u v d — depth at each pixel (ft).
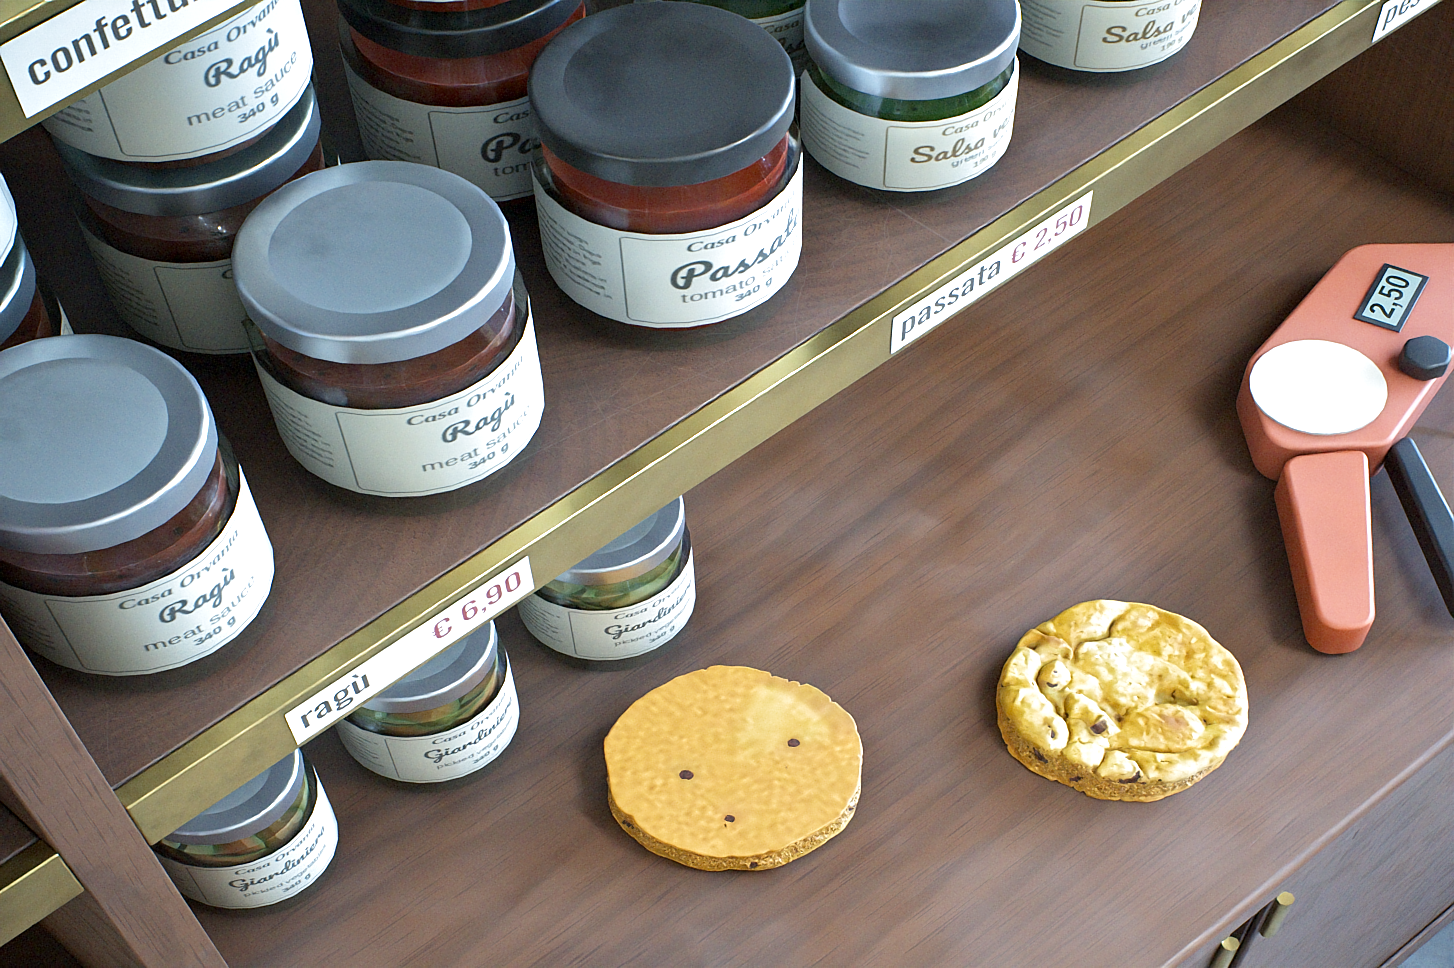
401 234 2.226
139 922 2.469
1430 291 3.974
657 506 2.563
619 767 3.561
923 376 4.016
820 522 3.867
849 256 2.629
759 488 3.899
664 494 2.553
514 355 2.299
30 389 2.134
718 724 3.595
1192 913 3.526
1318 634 3.695
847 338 2.571
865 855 3.570
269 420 2.513
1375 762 3.655
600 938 3.499
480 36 2.366
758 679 3.632
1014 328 4.069
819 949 3.493
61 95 1.528
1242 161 4.266
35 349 2.152
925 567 3.826
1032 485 3.907
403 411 2.262
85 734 2.322
